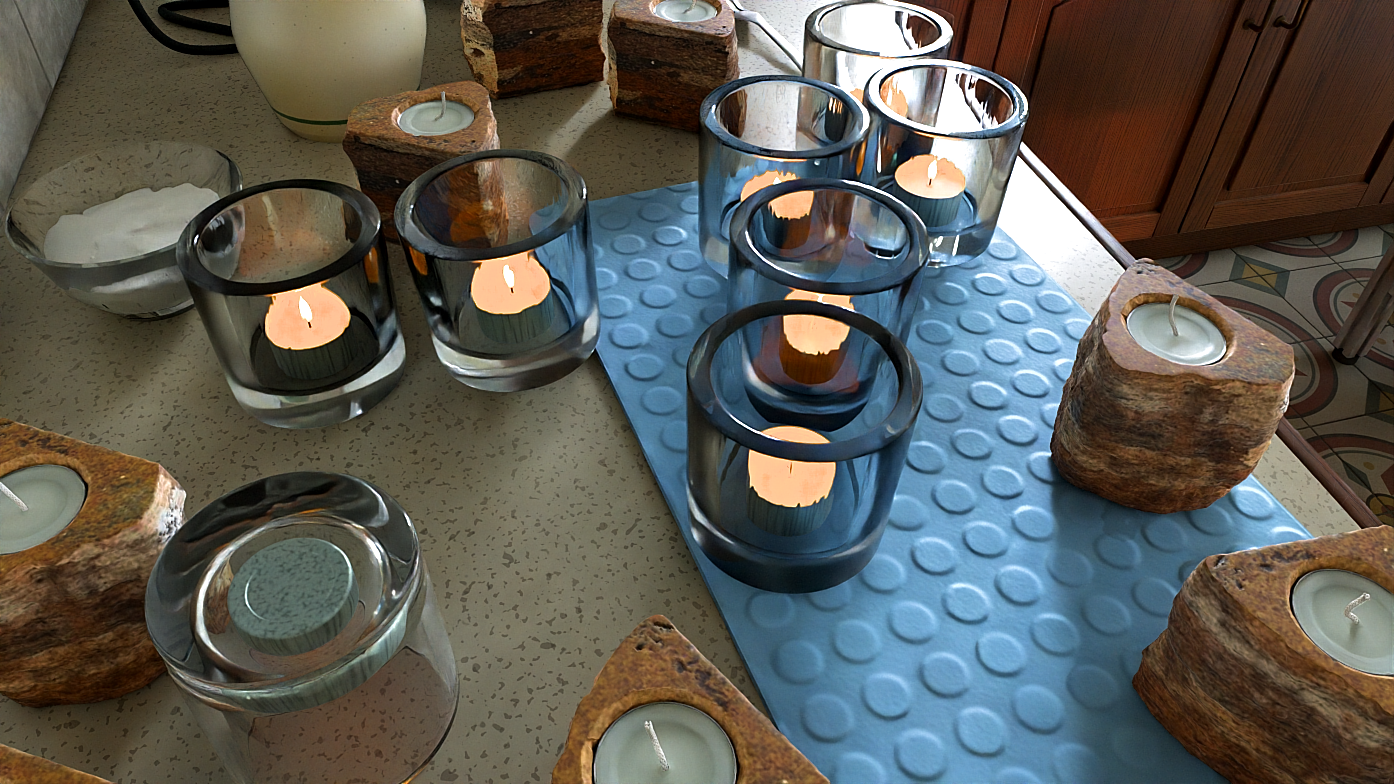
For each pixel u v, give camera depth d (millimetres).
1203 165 1857
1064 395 452
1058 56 1611
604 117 663
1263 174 1919
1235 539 416
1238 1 1638
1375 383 1850
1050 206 600
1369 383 1849
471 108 532
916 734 351
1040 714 357
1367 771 296
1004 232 571
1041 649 376
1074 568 403
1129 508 427
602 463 445
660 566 406
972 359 493
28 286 525
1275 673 304
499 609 389
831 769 341
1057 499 429
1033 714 357
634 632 302
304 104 604
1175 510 421
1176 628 333
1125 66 1659
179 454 443
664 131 651
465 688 365
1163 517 423
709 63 609
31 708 353
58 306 514
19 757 268
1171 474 409
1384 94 1858
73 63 707
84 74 695
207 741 347
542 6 642
